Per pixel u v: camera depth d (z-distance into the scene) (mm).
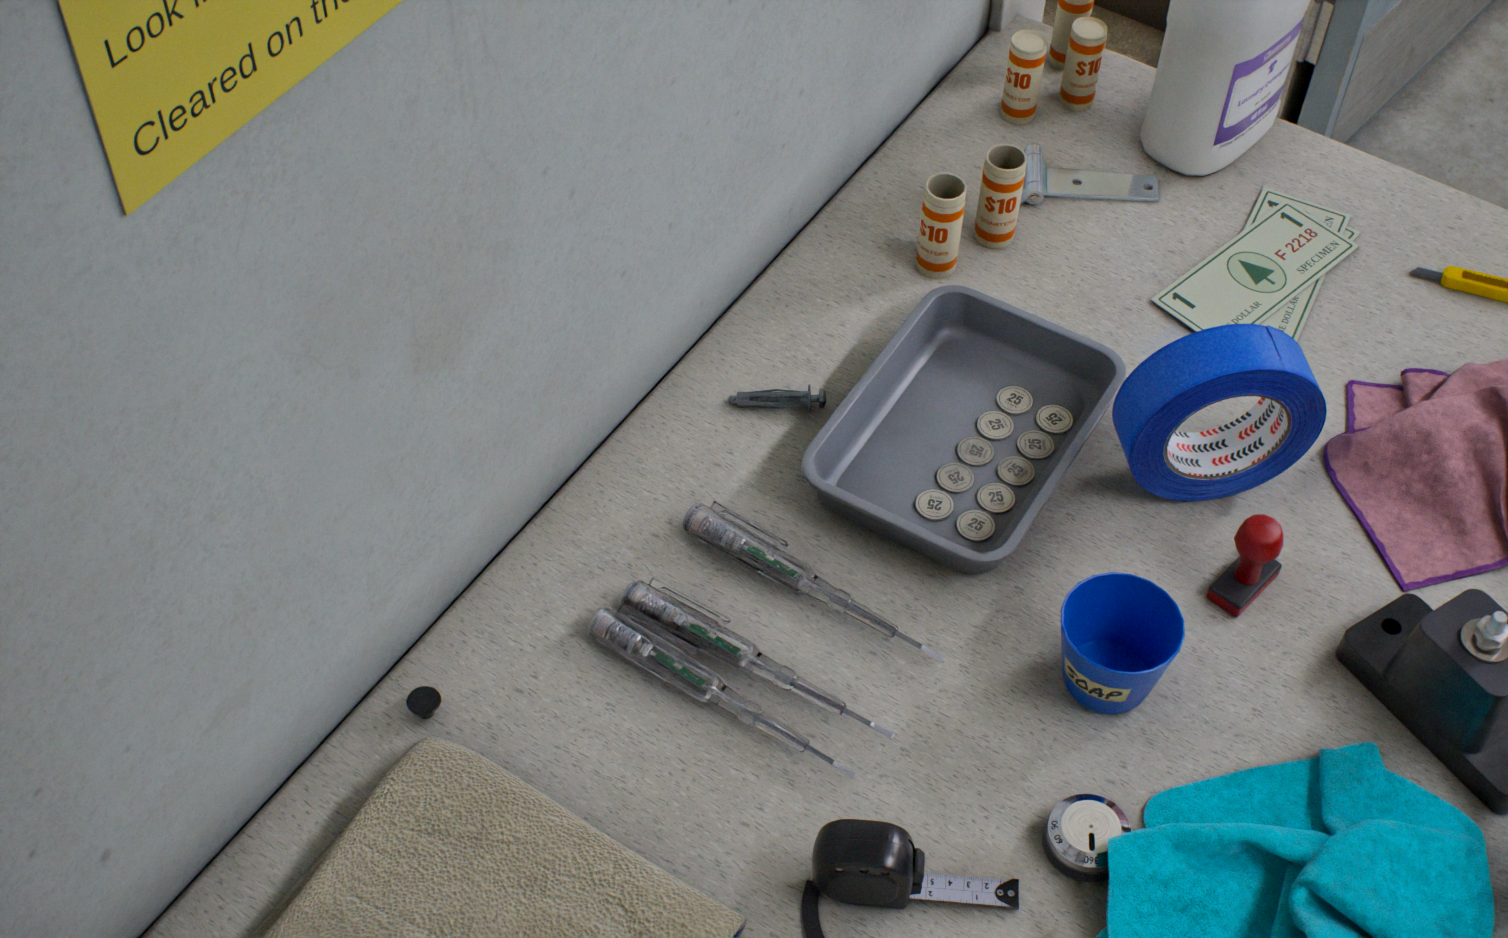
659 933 1009
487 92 959
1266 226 1399
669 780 1098
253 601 983
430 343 1020
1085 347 1278
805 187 1370
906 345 1284
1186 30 1349
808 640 1162
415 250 967
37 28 688
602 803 1087
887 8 1353
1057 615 1178
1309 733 1129
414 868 1036
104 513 846
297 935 1010
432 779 1066
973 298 1304
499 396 1114
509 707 1126
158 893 1032
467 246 1009
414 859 1040
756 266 1358
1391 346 1331
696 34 1123
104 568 863
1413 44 2800
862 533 1215
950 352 1311
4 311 737
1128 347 1324
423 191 949
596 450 1256
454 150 957
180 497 889
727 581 1188
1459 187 2781
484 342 1070
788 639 1162
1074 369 1293
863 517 1201
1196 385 1145
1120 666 1150
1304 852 1043
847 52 1327
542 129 1021
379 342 977
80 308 773
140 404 833
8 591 813
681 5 1092
